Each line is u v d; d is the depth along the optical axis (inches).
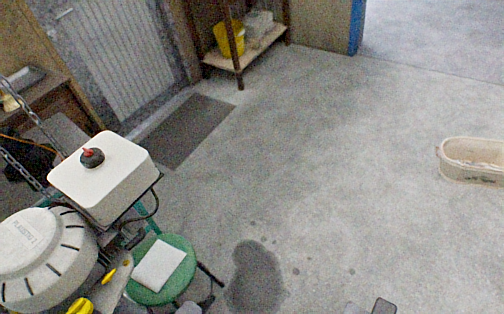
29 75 67.48
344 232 70.20
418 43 112.69
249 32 112.23
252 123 97.41
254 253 69.89
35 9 67.89
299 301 62.15
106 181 22.89
